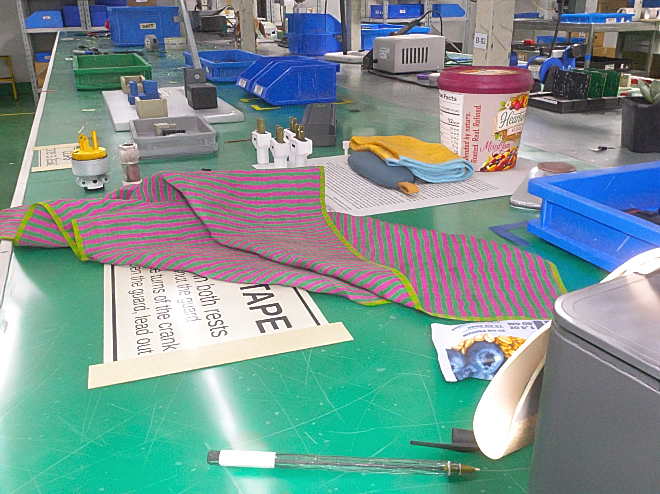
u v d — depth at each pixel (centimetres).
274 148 73.0
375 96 133.4
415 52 167.8
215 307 42.6
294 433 30.3
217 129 101.2
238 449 29.2
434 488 26.8
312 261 46.3
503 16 85.8
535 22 436.1
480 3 86.9
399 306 42.6
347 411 31.8
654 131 81.4
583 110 112.4
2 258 51.3
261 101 128.2
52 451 29.3
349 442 29.6
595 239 48.0
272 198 57.3
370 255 50.3
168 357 36.7
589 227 48.4
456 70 76.9
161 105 103.0
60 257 51.4
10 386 34.3
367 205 63.0
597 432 9.1
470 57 214.2
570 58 152.3
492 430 15.0
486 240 49.6
